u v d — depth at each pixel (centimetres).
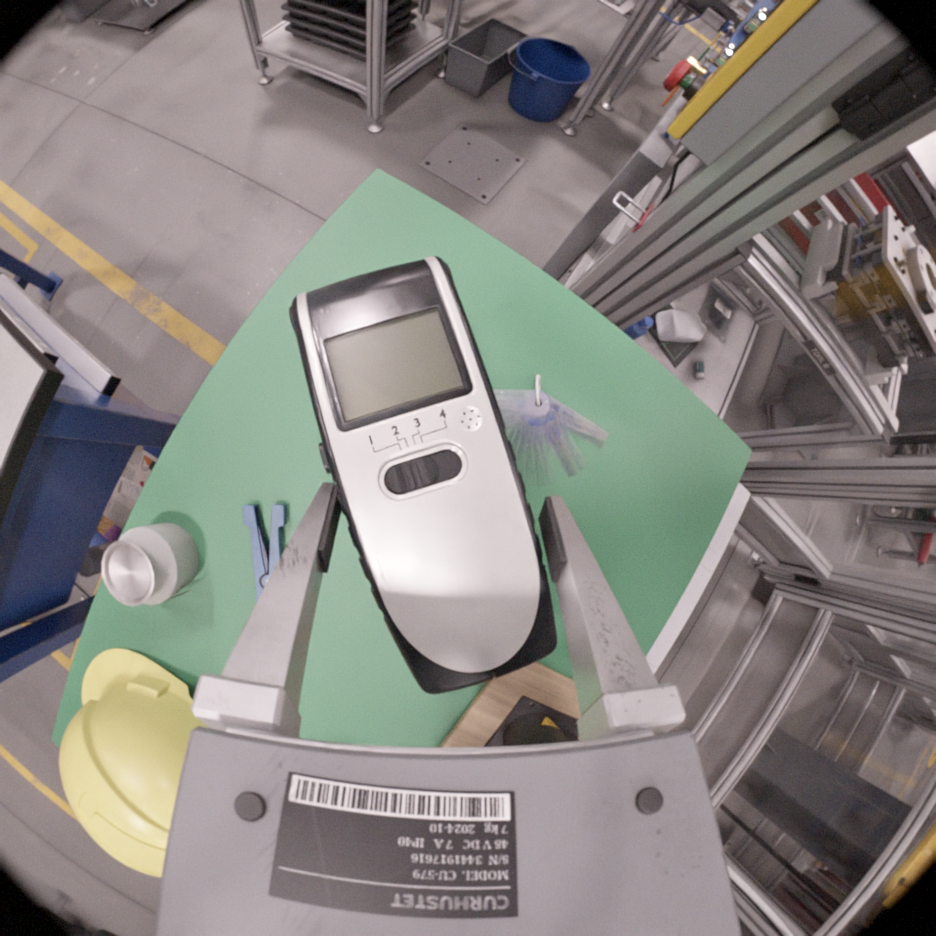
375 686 41.6
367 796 6.5
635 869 5.5
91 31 92.7
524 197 128.8
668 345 111.5
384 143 120.7
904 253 36.3
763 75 19.6
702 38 152.1
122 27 96.8
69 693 34.6
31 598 46.5
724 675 141.5
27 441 27.8
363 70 99.3
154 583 30.2
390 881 5.2
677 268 50.3
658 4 74.4
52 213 97.9
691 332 103.8
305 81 115.4
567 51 109.3
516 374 44.5
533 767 7.3
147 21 94.9
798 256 90.8
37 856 84.7
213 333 111.8
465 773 7.1
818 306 51.1
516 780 7.1
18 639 42.0
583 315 46.0
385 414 14.8
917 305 36.3
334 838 5.7
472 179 125.4
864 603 90.6
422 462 14.6
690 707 138.6
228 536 39.3
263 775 6.4
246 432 39.8
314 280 41.0
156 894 97.9
